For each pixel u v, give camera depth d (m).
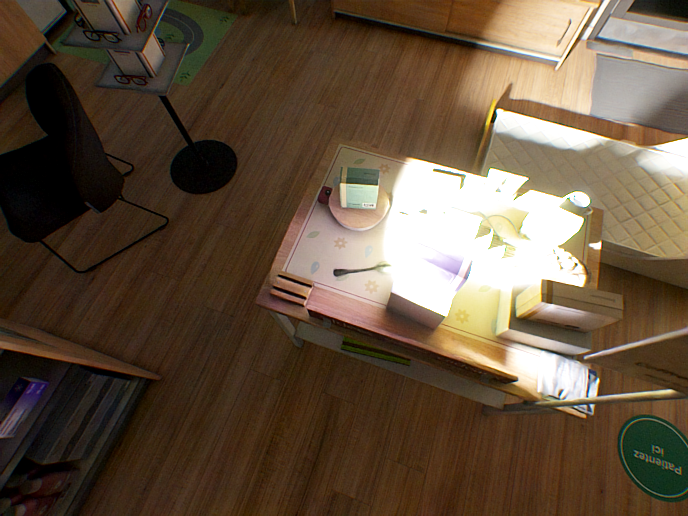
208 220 2.166
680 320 1.916
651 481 1.630
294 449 1.684
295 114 2.492
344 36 2.801
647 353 0.473
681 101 2.509
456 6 2.513
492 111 2.100
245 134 2.424
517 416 1.736
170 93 2.573
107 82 1.614
